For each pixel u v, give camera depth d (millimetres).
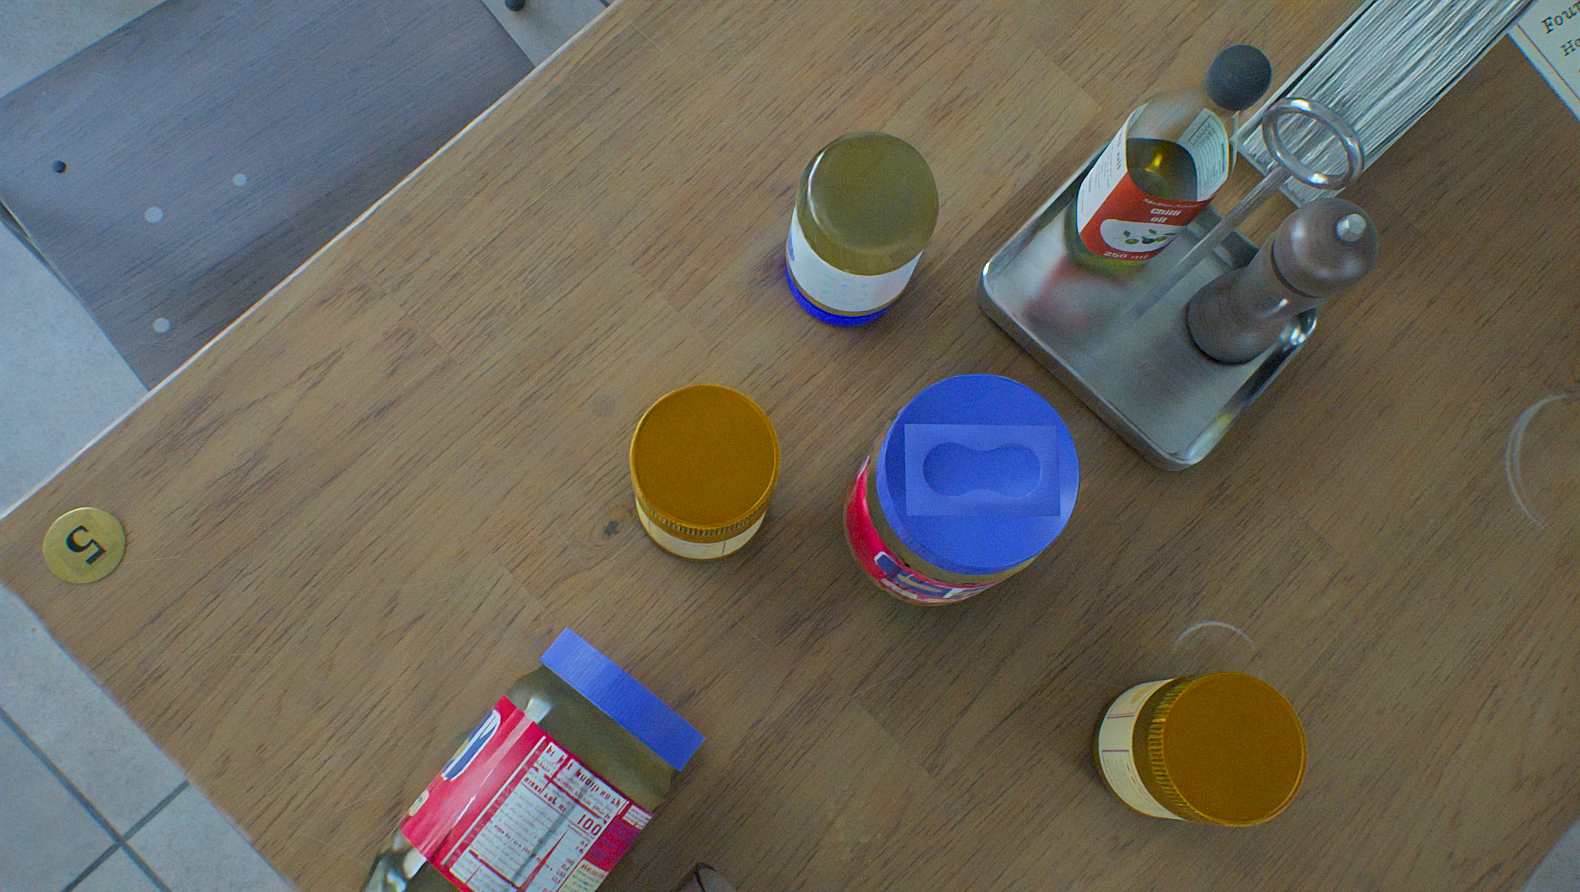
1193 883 779
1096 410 821
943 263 842
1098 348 837
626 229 827
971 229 849
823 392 818
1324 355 855
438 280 808
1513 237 884
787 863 759
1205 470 831
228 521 768
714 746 769
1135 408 831
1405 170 887
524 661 768
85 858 1416
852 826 767
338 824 741
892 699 784
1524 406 861
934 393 650
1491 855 800
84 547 756
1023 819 777
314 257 805
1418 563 832
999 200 855
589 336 810
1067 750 788
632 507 792
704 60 855
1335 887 787
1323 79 761
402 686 759
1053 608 804
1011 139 864
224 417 780
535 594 776
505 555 779
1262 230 868
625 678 677
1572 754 817
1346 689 812
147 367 1073
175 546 762
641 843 754
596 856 674
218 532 766
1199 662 806
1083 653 800
